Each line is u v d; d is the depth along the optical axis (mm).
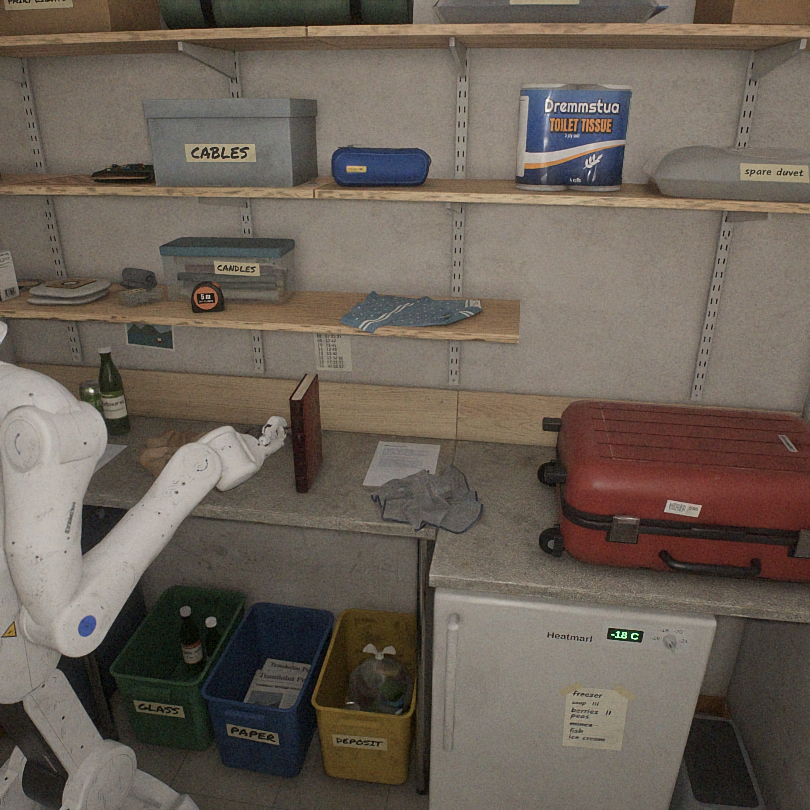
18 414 864
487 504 1557
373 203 1652
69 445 883
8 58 1586
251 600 2232
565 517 1318
